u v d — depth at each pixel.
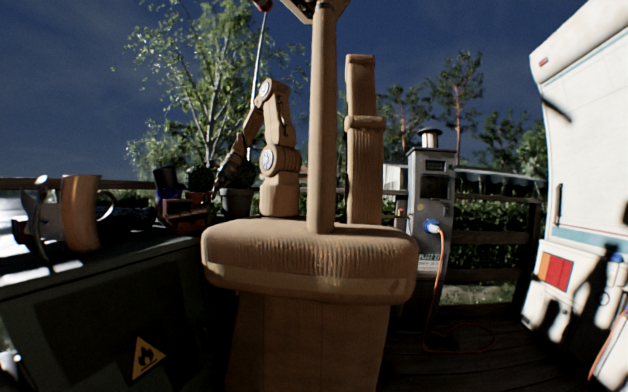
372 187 0.420
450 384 0.565
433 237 0.954
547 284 0.675
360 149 0.417
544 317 0.622
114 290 0.231
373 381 0.399
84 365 0.141
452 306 1.071
